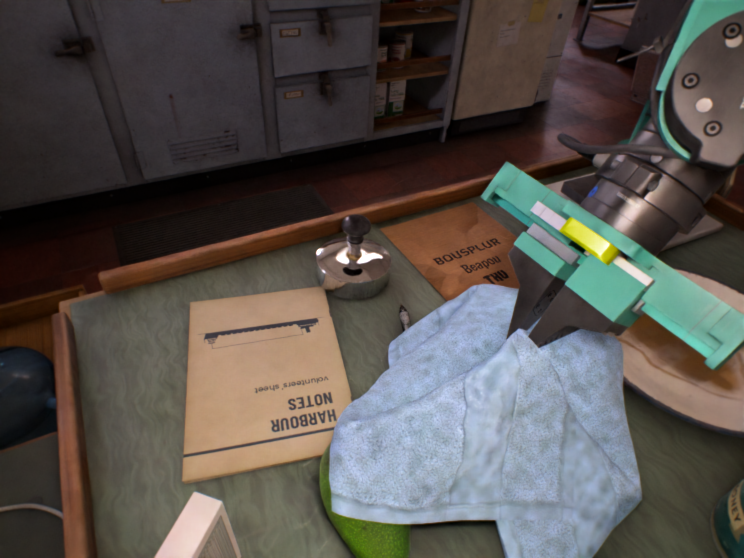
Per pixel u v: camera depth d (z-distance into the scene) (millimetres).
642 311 296
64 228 1827
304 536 364
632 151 273
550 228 330
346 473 315
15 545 593
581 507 339
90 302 534
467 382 323
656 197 272
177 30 1616
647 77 2920
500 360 321
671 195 270
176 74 1698
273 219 1931
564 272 318
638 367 499
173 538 275
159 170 1879
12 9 1390
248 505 379
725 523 363
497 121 2628
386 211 669
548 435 335
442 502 320
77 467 370
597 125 2794
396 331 524
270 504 380
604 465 346
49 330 1407
